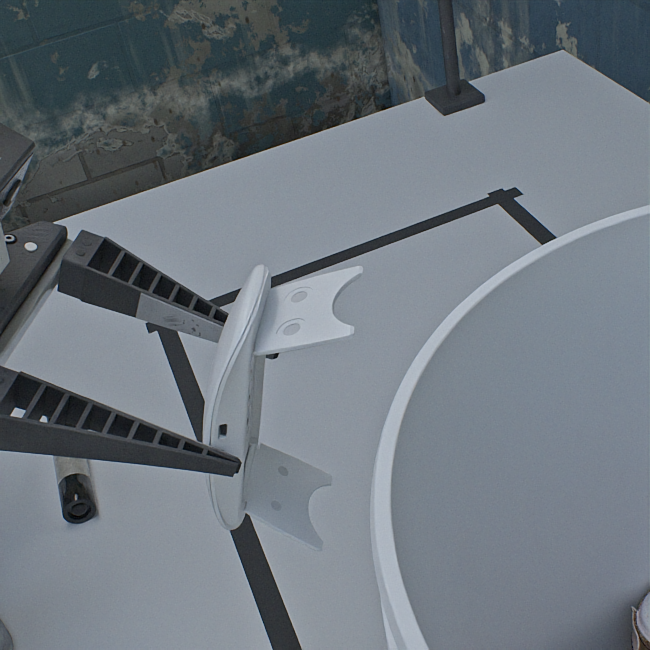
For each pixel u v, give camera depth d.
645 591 0.546
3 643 0.696
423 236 1.030
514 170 1.099
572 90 1.219
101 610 0.727
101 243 0.467
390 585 0.278
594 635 0.555
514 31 1.896
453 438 0.382
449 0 1.162
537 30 1.804
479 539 0.430
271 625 0.689
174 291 0.461
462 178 1.106
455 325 0.363
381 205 1.093
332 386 0.873
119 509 0.804
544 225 1.006
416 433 0.345
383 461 0.316
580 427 0.453
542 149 1.123
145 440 0.408
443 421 0.370
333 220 1.087
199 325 0.459
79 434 0.388
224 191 1.182
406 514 0.330
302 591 0.707
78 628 0.718
